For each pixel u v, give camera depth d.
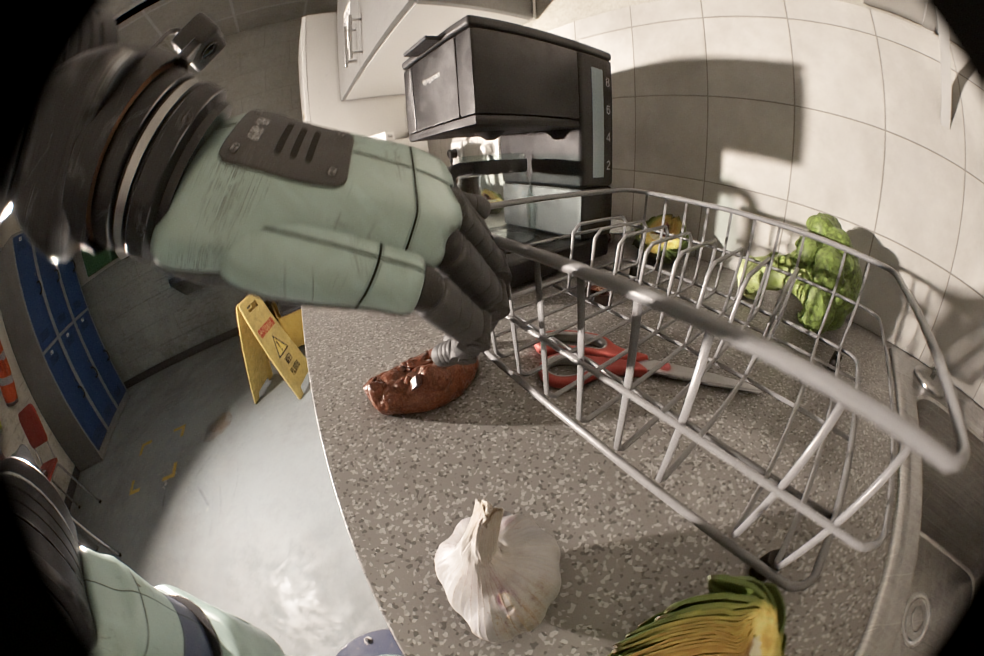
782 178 0.337
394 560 0.137
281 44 1.485
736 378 0.243
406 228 0.089
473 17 0.226
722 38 0.294
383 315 0.380
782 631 0.060
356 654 0.537
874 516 0.097
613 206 0.634
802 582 0.078
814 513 0.069
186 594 0.140
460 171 0.365
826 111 0.228
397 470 0.190
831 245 0.209
